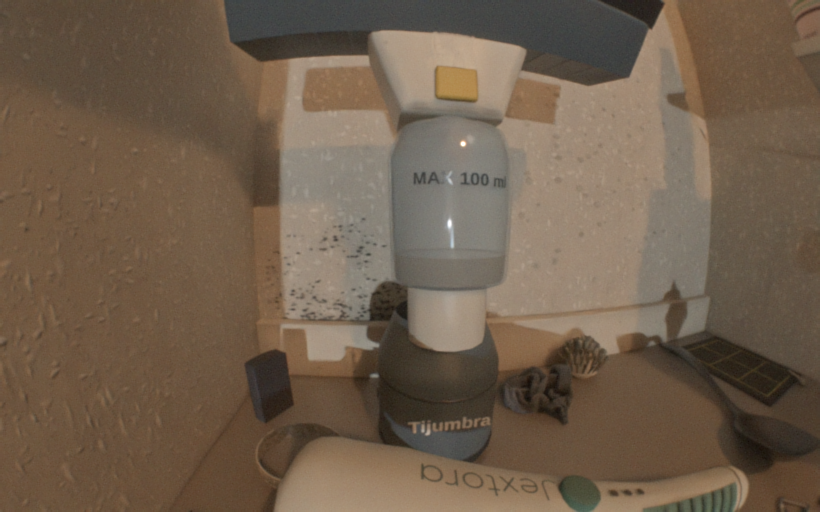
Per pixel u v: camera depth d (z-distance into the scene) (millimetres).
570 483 71
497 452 188
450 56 148
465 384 164
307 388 274
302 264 303
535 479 76
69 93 60
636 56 147
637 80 308
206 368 190
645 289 342
